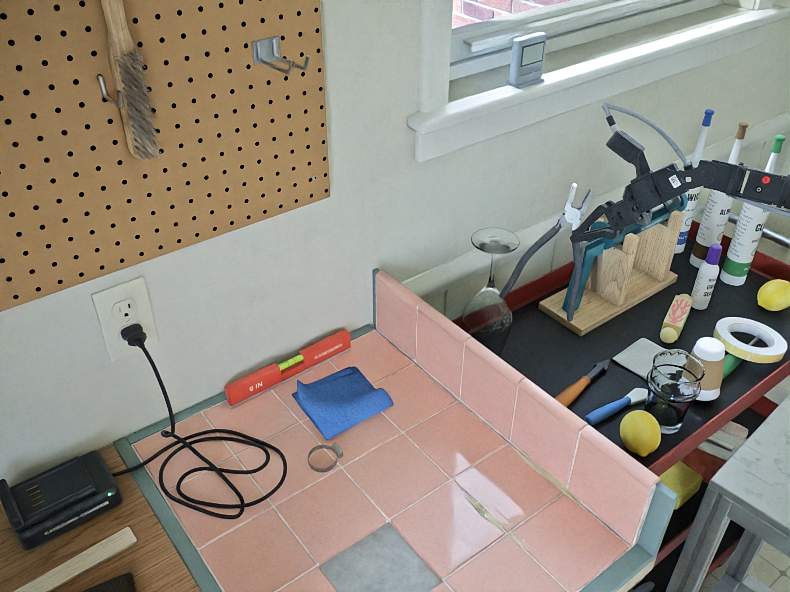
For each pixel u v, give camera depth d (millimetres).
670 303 1463
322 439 1078
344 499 991
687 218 1559
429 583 898
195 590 881
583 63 1306
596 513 968
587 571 904
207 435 1083
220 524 958
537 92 1213
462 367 1107
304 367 1188
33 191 806
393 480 1017
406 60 1069
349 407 1094
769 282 1433
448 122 1119
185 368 1091
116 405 1045
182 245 957
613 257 1390
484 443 1072
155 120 853
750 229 1436
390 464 1040
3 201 791
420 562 922
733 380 1282
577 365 1313
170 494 990
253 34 877
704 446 1591
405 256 1275
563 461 985
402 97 1098
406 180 1187
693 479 1467
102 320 958
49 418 986
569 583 891
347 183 1112
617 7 1393
